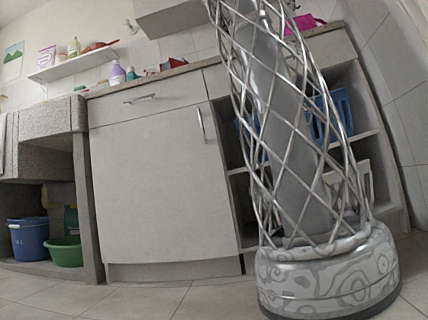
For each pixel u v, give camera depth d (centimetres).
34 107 131.3
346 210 64.5
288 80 62.1
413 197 61.7
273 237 65.9
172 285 82.5
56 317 59.5
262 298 49.2
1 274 100.0
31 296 75.5
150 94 110.3
